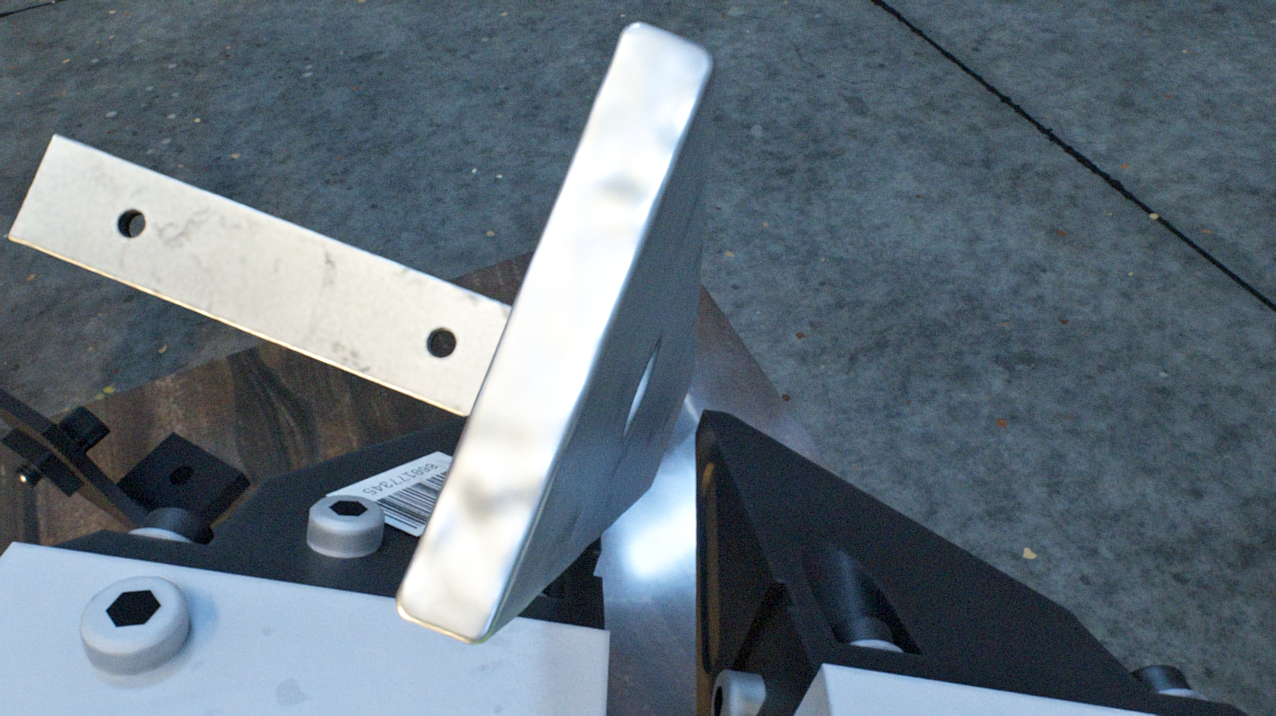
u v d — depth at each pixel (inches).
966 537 43.45
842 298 54.29
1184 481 44.42
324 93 74.04
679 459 13.20
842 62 70.56
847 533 3.79
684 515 12.58
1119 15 71.42
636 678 11.15
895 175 61.23
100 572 2.40
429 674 2.35
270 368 15.08
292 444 13.99
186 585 2.42
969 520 44.03
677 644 11.39
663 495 12.82
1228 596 40.53
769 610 3.35
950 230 57.30
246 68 77.66
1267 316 50.64
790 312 53.92
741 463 4.37
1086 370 49.28
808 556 3.55
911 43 71.44
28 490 13.85
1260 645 39.03
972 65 68.77
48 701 2.10
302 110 72.68
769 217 59.57
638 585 11.96
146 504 13.01
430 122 70.06
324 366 15.00
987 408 48.21
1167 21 70.29
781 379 50.68
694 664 11.20
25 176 69.90
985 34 71.35
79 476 11.27
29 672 2.14
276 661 2.29
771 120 66.47
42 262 62.95
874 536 3.82
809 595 3.17
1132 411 47.31
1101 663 3.13
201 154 69.85
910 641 3.03
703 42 74.18
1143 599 40.76
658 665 11.24
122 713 2.11
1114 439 46.30
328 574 2.67
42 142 72.80
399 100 72.43
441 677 2.35
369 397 14.48
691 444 13.35
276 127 71.41
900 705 2.59
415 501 3.23
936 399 48.88
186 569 2.46
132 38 82.77
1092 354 49.95
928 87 67.44
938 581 3.51
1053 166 60.43
